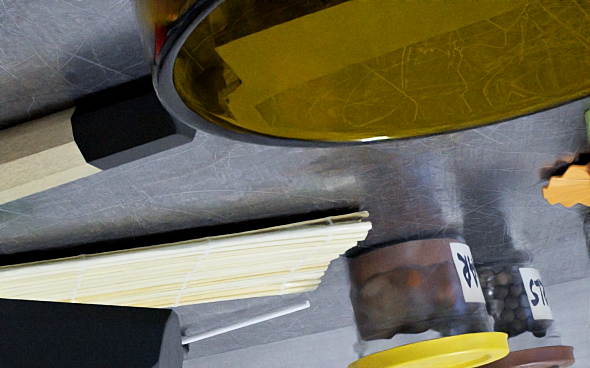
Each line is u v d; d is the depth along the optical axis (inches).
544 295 29.40
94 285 22.73
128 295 24.22
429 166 20.57
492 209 24.18
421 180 21.30
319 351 35.38
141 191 19.09
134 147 14.90
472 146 19.91
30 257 21.59
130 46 13.91
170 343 2.64
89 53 13.90
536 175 22.32
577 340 34.27
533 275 29.31
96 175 17.99
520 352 28.17
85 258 21.11
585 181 22.52
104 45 13.76
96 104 15.07
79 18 13.01
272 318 30.99
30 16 12.77
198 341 32.23
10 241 20.44
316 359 35.34
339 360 35.23
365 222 21.87
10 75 14.09
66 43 13.54
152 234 21.56
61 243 21.09
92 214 19.80
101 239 21.29
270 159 18.71
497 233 26.28
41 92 14.71
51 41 13.43
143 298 24.59
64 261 21.07
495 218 24.94
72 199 18.87
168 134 14.75
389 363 24.45
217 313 29.17
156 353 2.51
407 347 24.30
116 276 22.41
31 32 13.13
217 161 18.35
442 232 25.30
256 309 29.54
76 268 21.26
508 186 22.72
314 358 35.36
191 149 17.63
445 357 24.34
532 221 25.78
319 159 19.14
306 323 32.50
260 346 35.69
